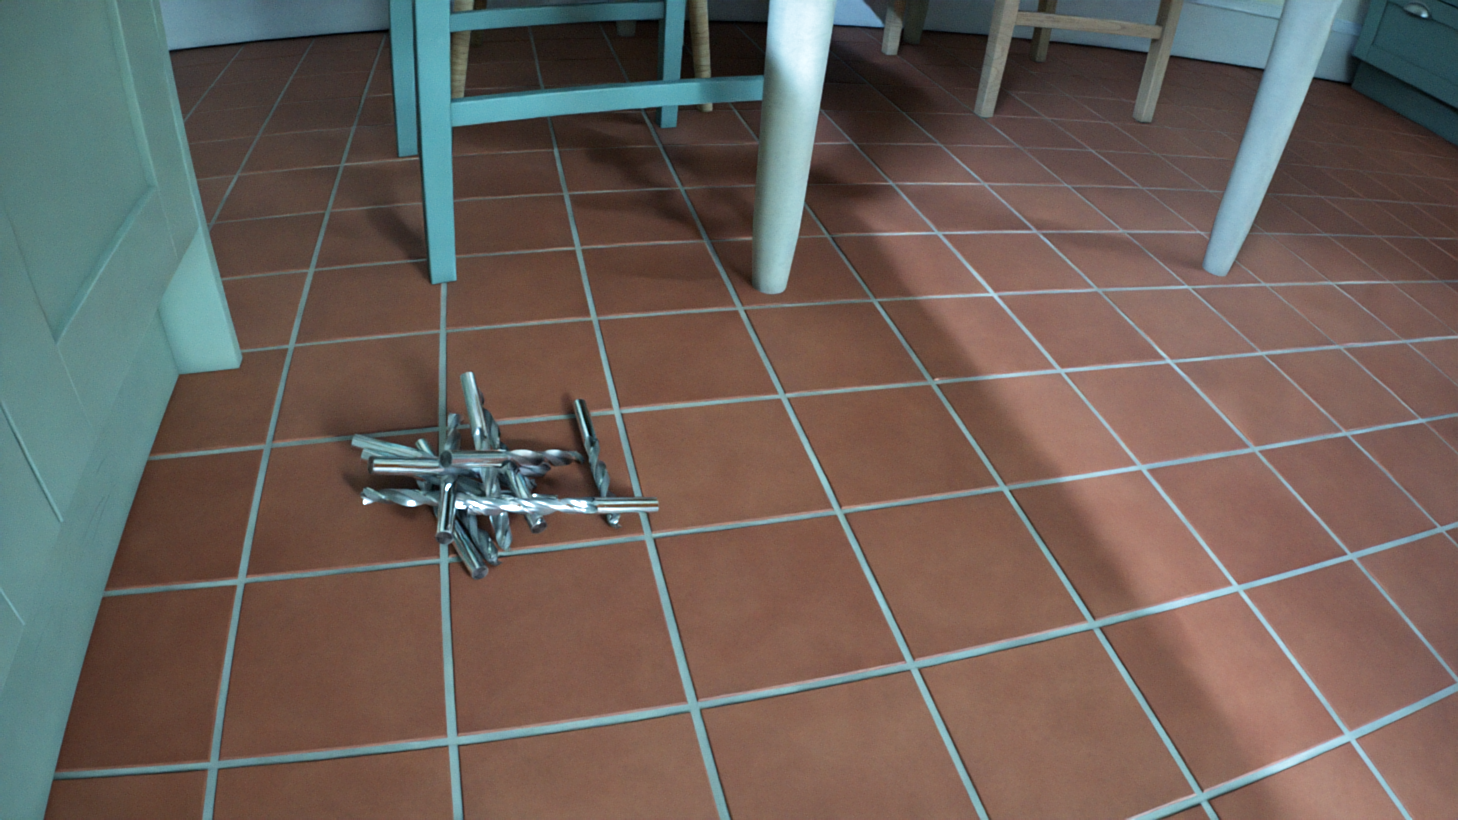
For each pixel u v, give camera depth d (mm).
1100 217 1214
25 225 395
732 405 790
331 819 455
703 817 486
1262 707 568
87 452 445
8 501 354
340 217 1017
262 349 798
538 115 850
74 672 488
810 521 685
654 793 495
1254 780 522
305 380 765
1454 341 1061
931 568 656
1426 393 937
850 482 724
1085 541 691
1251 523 724
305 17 1616
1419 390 941
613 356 833
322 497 654
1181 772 525
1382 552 705
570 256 977
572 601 602
